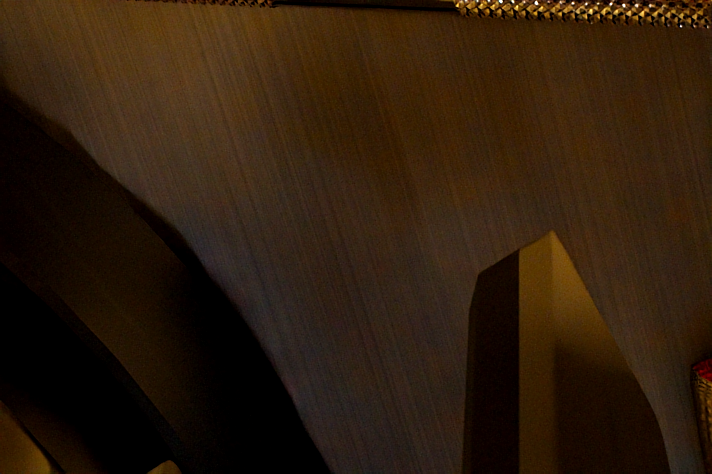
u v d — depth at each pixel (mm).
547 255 154
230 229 291
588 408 143
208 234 294
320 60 264
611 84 241
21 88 299
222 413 293
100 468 289
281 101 272
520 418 136
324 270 285
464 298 273
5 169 292
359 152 269
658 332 258
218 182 287
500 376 142
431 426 290
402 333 283
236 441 293
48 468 285
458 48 251
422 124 261
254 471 295
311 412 303
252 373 299
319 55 264
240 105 277
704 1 222
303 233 283
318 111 269
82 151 300
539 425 133
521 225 261
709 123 237
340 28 260
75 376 293
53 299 284
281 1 255
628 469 147
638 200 248
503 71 249
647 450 157
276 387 304
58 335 296
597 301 261
